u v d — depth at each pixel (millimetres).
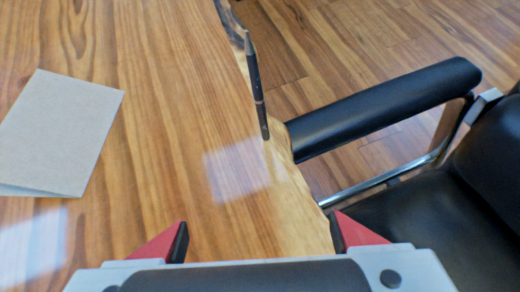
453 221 532
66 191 339
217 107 390
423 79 475
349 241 134
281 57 1537
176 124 383
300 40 1589
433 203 556
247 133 364
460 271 486
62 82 401
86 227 322
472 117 563
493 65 1361
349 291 70
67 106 387
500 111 466
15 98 442
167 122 386
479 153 492
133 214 324
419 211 552
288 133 379
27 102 374
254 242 294
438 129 667
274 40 1611
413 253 103
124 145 374
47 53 491
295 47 1564
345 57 1488
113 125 394
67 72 460
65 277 296
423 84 470
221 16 496
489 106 535
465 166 523
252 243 294
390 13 1625
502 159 461
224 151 354
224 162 346
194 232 306
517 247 510
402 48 1479
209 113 387
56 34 516
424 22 1559
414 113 478
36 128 362
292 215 305
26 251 315
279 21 1690
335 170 1174
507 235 521
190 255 294
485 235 513
